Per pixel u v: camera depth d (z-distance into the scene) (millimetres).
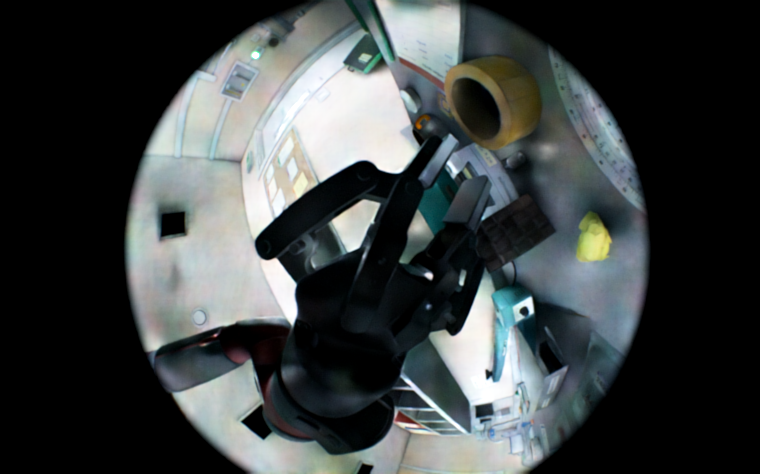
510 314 225
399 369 66
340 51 395
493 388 478
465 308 73
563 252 90
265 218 899
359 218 566
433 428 397
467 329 490
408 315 57
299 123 593
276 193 758
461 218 66
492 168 142
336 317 54
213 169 707
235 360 90
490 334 453
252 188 970
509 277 342
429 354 486
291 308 999
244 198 1114
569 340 75
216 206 760
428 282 63
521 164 104
